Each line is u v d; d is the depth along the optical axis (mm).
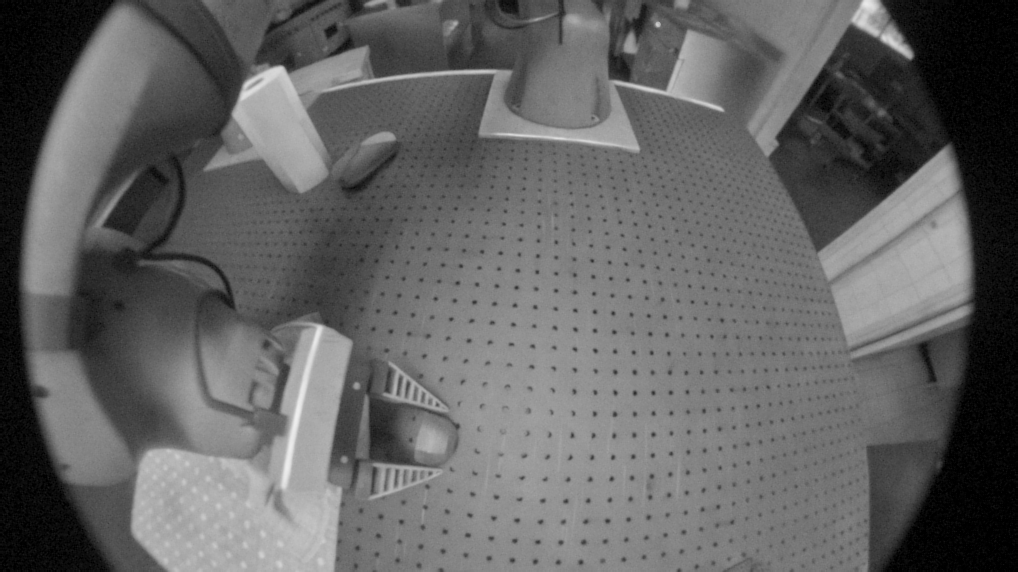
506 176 463
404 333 350
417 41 1506
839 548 161
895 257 576
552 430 296
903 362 967
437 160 489
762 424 271
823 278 361
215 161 578
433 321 356
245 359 132
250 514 236
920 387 847
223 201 500
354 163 428
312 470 112
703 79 1335
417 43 1520
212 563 191
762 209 436
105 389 53
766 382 295
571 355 332
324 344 141
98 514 171
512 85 507
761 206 437
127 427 60
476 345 342
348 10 2920
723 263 380
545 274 380
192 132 83
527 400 312
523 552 235
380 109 596
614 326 345
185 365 100
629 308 355
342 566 220
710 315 344
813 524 191
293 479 102
